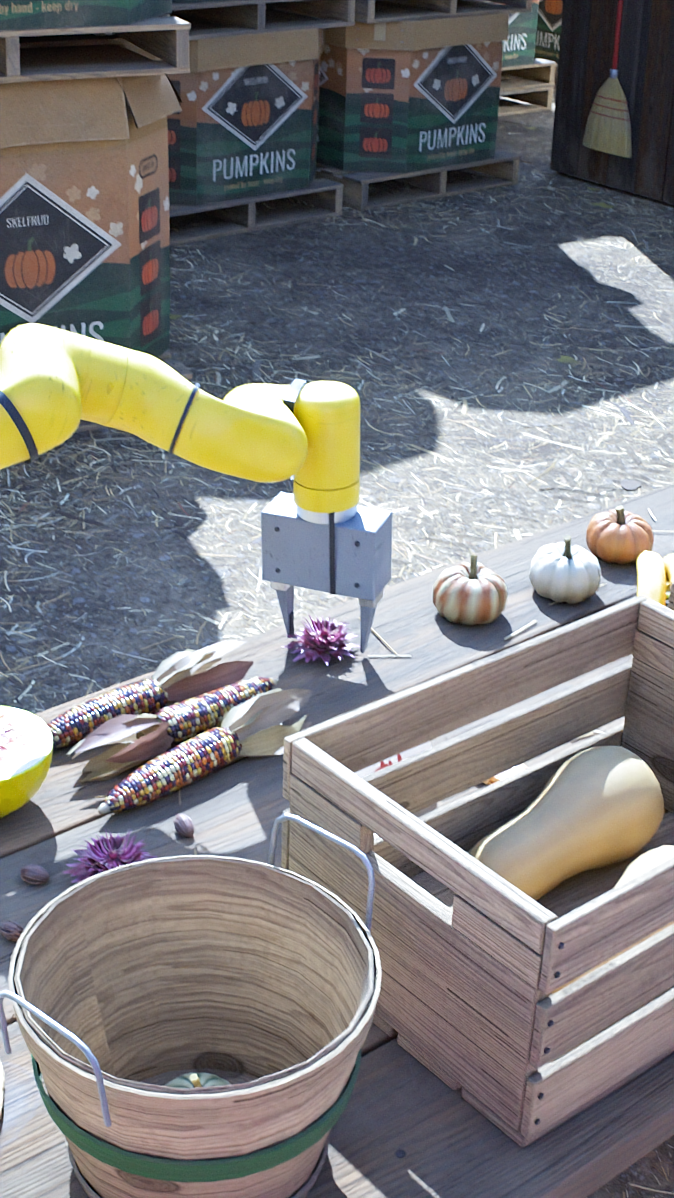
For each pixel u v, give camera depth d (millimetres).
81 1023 1260
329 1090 1128
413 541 4351
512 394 5364
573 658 1589
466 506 4562
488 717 1845
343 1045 1099
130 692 1790
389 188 7824
